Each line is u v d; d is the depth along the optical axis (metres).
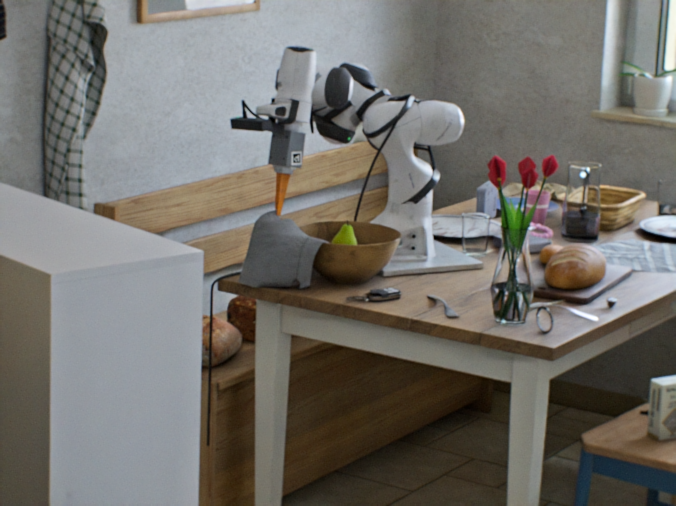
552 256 4.480
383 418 5.421
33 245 3.151
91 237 3.224
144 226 4.861
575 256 4.436
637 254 4.861
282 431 4.588
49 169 4.532
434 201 6.190
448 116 4.620
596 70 5.786
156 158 4.937
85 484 3.095
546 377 4.155
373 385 5.342
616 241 4.948
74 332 3.020
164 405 3.170
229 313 4.998
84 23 4.475
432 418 5.676
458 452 5.569
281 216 5.404
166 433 3.185
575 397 6.015
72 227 3.293
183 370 3.182
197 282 3.163
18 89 4.449
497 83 5.984
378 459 5.483
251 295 4.426
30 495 3.102
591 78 5.800
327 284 4.456
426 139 4.620
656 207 5.479
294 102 4.403
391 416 5.459
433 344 4.266
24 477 3.110
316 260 4.417
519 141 5.977
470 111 6.056
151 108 4.886
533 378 4.121
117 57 4.738
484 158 6.058
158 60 4.880
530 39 5.893
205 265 5.116
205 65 5.054
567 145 5.886
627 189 5.322
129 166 4.847
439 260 4.665
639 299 4.428
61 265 3.025
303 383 5.022
